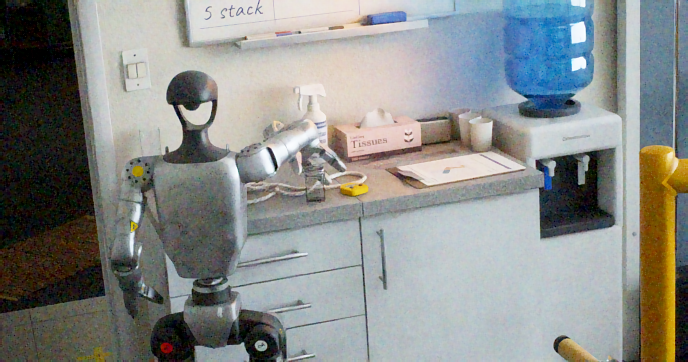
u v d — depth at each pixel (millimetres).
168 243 2853
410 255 3270
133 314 3147
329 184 3230
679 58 3882
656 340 2901
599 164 3647
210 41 3446
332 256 3203
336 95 3617
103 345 4645
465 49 3703
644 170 2804
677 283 3887
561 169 3629
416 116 3710
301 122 2959
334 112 3628
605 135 3520
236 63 3502
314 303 3221
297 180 3389
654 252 2842
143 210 2842
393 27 3515
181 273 2874
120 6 3365
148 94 3449
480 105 3765
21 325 4896
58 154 7547
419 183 3270
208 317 2901
